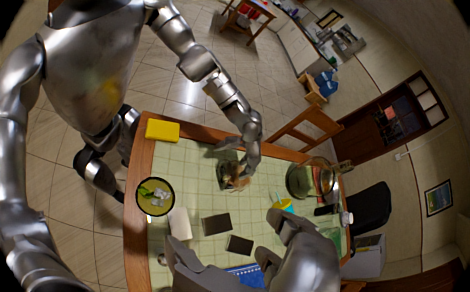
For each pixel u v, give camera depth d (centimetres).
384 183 104.5
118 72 21.3
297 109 276.4
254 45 299.6
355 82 265.2
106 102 24.3
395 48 174.4
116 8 12.2
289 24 390.2
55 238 43.2
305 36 329.6
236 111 34.0
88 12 8.6
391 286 73.3
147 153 43.7
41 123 58.5
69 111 15.7
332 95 314.2
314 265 6.3
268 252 16.7
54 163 62.2
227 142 43.0
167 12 21.5
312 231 11.2
